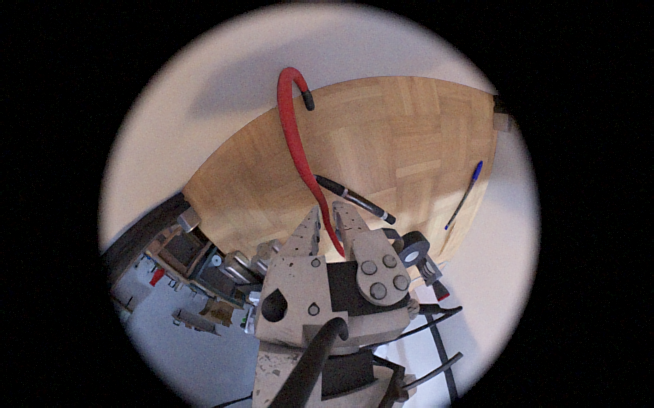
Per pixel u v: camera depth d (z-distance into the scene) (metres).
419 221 0.160
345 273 0.050
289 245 0.071
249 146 0.097
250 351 1.363
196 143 0.055
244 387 0.772
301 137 0.097
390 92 0.065
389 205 0.143
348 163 0.113
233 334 1.297
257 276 0.217
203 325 0.946
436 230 0.175
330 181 0.116
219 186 0.119
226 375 0.723
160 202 0.077
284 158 0.108
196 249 1.260
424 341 0.306
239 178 0.117
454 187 0.120
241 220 0.152
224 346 1.033
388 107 0.075
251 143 0.096
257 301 0.198
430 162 0.104
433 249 0.213
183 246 1.127
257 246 0.185
